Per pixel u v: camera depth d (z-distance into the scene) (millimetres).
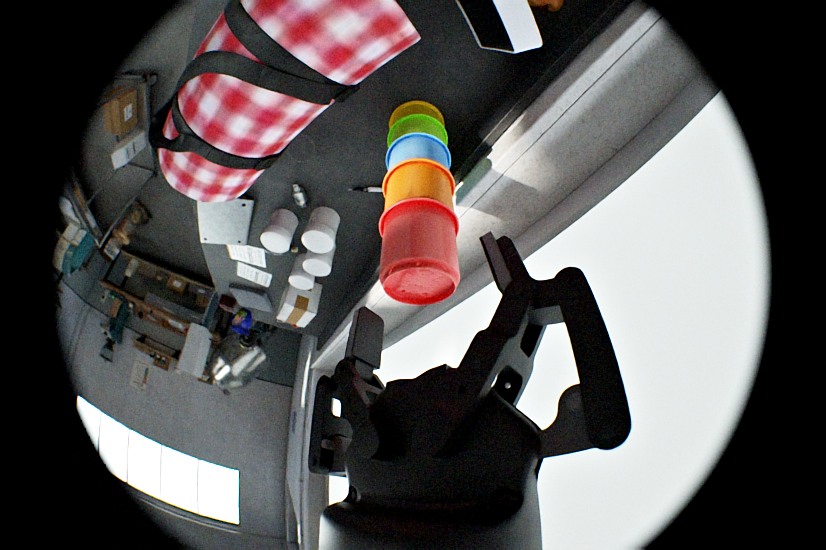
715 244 118
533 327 88
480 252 450
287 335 3079
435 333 593
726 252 103
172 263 2189
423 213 204
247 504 1533
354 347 130
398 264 185
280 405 2533
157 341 1902
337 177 486
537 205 349
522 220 378
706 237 130
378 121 385
